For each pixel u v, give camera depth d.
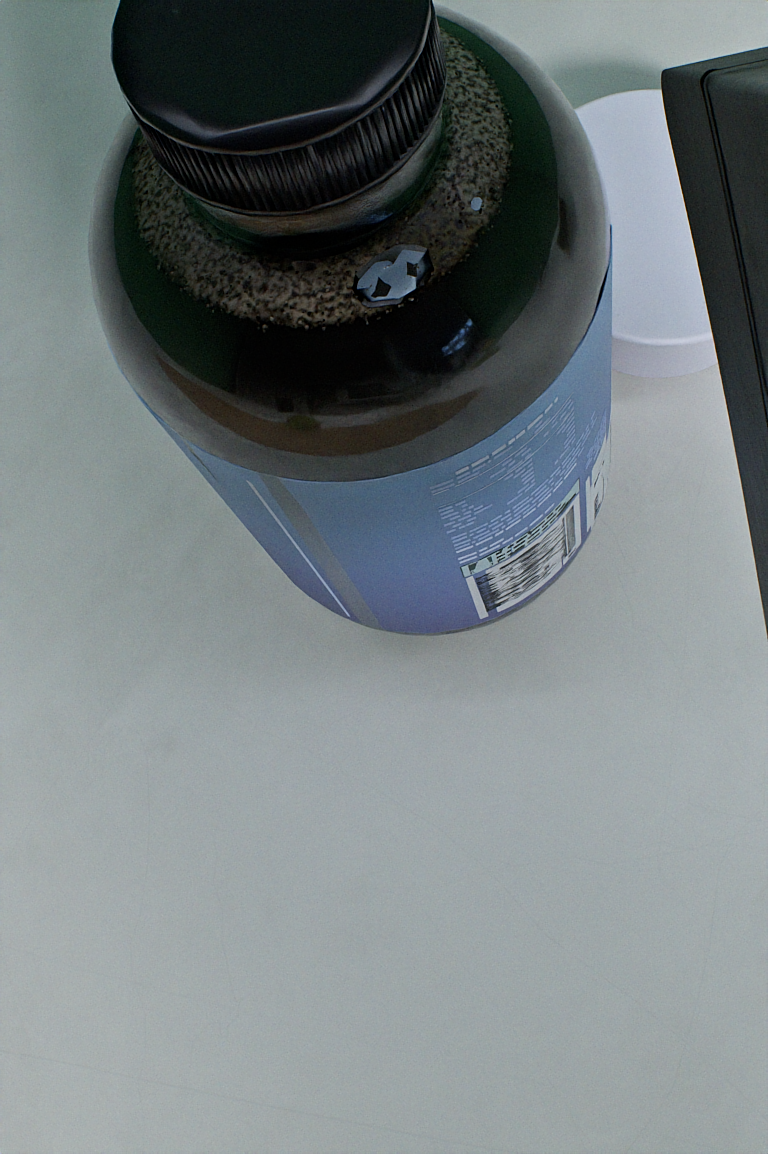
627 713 0.240
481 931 0.234
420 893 0.237
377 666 0.248
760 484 0.066
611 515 0.249
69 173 0.284
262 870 0.242
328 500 0.164
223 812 0.246
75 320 0.275
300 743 0.247
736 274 0.056
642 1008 0.227
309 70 0.121
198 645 0.254
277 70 0.121
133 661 0.255
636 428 0.253
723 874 0.231
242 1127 0.231
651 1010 0.227
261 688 0.250
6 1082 0.238
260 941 0.239
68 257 0.279
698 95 0.052
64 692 0.255
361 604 0.218
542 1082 0.226
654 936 0.230
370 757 0.245
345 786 0.244
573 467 0.191
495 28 0.279
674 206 0.235
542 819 0.238
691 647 0.241
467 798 0.240
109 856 0.246
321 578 0.208
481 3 0.281
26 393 0.272
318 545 0.187
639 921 0.231
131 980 0.240
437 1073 0.229
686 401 0.253
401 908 0.237
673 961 0.228
